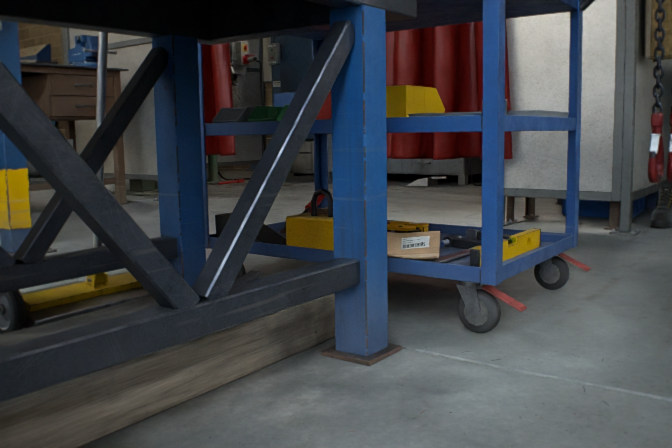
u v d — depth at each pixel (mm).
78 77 4142
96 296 1675
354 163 1286
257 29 1577
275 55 6971
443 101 3184
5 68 724
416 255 1710
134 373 1032
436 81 3174
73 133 4755
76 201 817
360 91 1259
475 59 3273
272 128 1743
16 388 752
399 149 3269
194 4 1622
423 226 2007
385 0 1293
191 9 1616
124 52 4787
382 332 1362
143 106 4725
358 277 1305
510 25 3087
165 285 927
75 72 4118
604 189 2921
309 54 6761
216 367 1180
